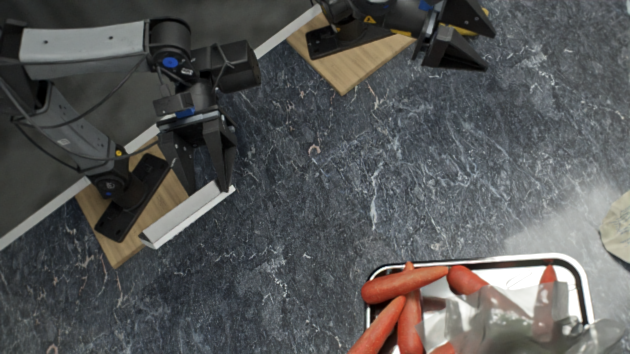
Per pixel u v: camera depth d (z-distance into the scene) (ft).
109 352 3.691
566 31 3.881
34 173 8.201
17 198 8.072
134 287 3.857
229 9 8.671
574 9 3.942
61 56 2.838
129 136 8.051
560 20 3.932
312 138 4.023
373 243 3.560
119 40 2.871
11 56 2.870
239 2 8.683
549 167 3.487
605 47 3.752
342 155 3.899
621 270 3.124
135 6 9.259
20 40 2.921
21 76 2.868
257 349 3.449
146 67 2.936
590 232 3.255
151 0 9.224
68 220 4.255
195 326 3.618
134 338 3.689
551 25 3.932
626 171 3.356
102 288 3.918
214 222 3.923
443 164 3.677
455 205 3.533
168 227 2.913
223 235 3.859
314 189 3.837
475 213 3.478
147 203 4.074
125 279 3.903
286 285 3.584
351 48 4.230
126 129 8.124
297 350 3.384
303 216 3.768
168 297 3.758
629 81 3.602
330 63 4.222
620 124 3.493
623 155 3.403
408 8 2.839
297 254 3.658
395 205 3.635
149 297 3.794
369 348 3.104
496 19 4.072
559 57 3.806
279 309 3.526
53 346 3.815
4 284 4.144
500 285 3.249
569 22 3.906
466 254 3.380
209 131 2.929
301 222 3.752
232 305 3.617
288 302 3.531
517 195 3.460
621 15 3.827
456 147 3.706
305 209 3.788
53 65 2.862
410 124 3.870
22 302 4.035
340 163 3.875
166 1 9.120
